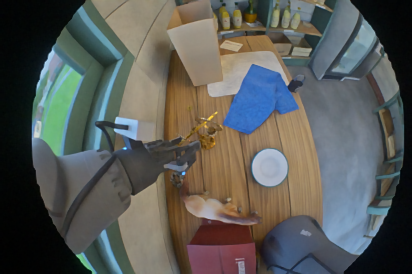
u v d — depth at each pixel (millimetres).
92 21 98
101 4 95
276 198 336
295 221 283
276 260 207
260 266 269
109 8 132
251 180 362
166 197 380
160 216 323
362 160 981
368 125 1068
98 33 137
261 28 945
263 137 393
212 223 336
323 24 760
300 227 252
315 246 162
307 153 358
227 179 373
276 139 385
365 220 676
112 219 94
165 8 471
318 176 330
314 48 1113
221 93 454
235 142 401
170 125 450
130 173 131
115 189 102
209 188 372
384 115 827
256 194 348
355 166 991
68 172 62
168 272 234
